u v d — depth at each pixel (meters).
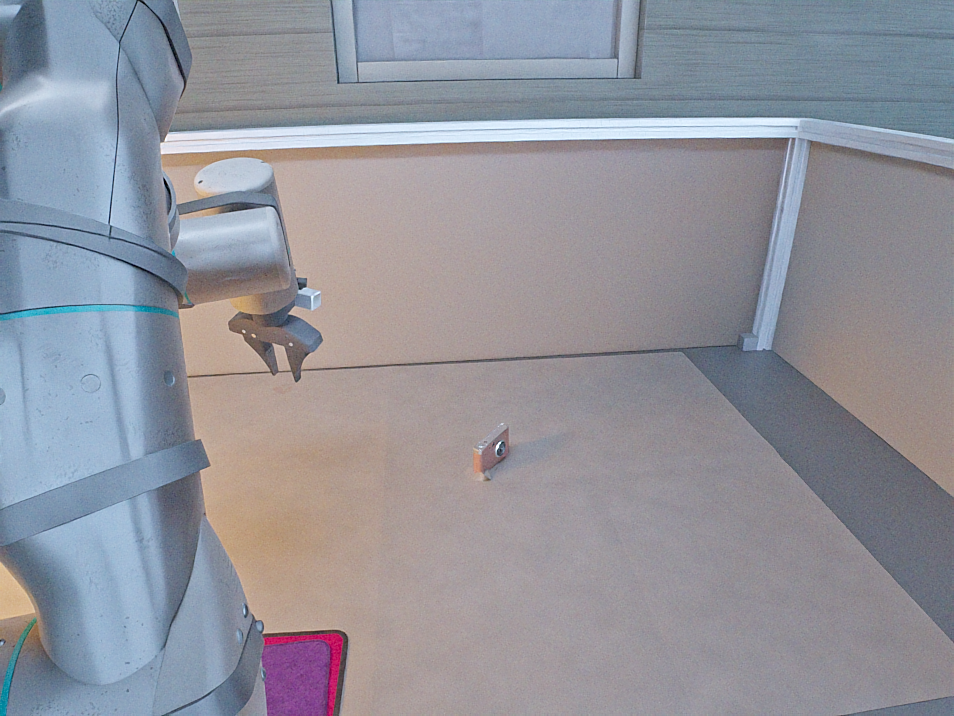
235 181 0.725
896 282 1.127
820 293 1.359
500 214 1.395
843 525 0.963
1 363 0.262
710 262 1.496
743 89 1.429
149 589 0.275
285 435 1.237
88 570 0.263
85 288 0.276
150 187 0.316
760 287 1.538
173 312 0.322
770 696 0.699
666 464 1.125
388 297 1.453
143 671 0.267
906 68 1.445
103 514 0.268
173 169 1.281
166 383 0.305
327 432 1.246
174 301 0.326
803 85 1.439
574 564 0.903
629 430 1.235
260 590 0.864
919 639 0.760
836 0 1.362
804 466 1.112
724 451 1.157
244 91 1.318
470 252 1.426
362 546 0.944
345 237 1.382
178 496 0.298
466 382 1.435
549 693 0.713
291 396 1.386
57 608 0.262
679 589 0.854
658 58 1.380
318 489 1.074
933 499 1.014
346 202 1.349
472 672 0.741
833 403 1.317
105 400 0.275
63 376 0.267
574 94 1.396
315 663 0.749
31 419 0.262
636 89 1.405
